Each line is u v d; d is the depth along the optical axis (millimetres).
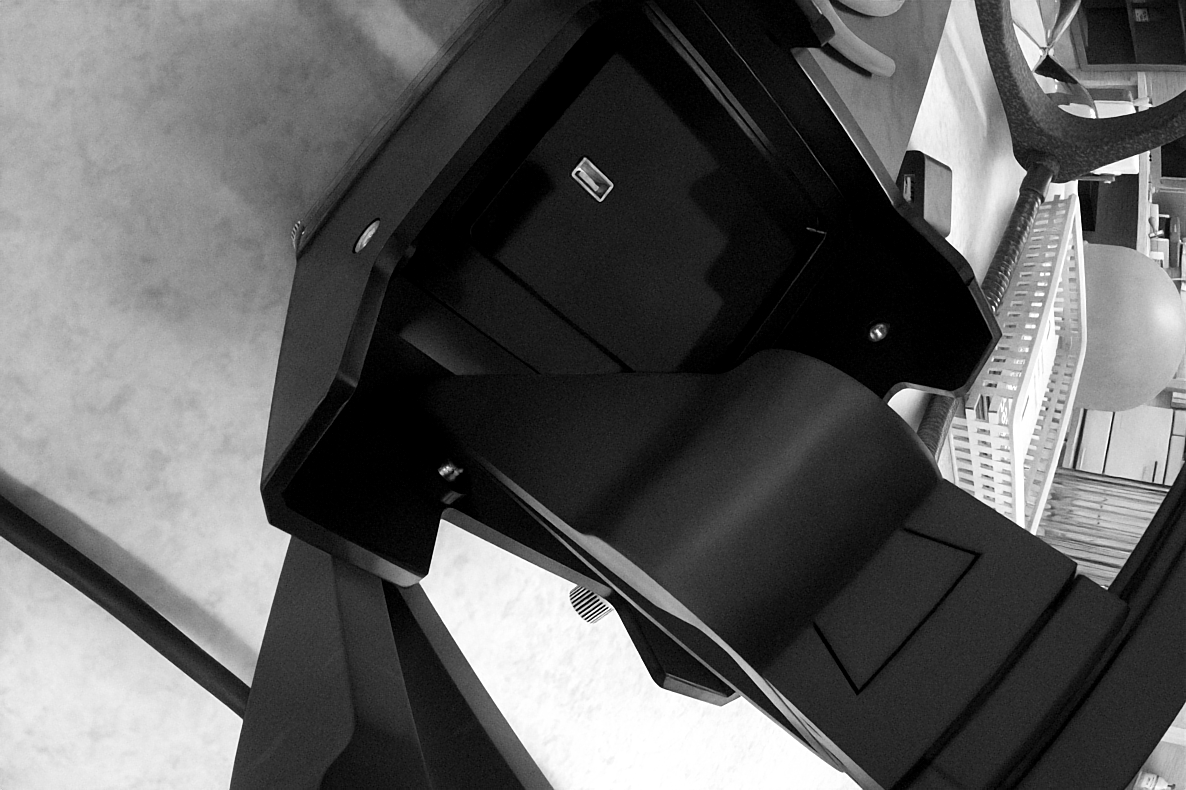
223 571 128
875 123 236
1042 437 509
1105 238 2676
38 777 99
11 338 97
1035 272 434
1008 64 360
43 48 93
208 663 115
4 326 96
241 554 131
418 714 85
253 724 65
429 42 147
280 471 72
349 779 50
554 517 68
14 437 99
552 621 193
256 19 120
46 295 101
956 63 380
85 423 108
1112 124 353
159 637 109
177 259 117
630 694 221
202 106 116
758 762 295
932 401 369
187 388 121
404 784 56
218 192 121
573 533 66
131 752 114
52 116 97
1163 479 1721
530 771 83
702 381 66
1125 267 1520
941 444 341
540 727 194
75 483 107
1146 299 1465
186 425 121
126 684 114
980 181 422
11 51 89
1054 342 537
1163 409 1777
